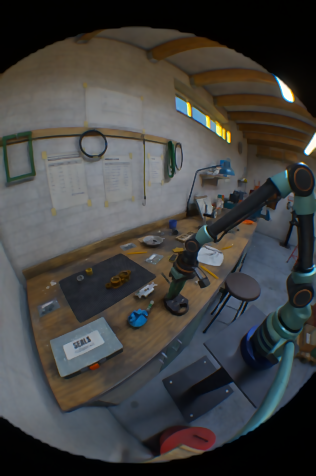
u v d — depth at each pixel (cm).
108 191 83.1
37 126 44.1
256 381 22.1
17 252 59.8
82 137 58.7
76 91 45.3
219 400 56.8
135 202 99.5
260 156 236.8
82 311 49.4
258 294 78.2
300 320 17.6
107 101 57.8
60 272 71.9
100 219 86.8
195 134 115.0
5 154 39.1
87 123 58.3
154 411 59.8
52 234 70.3
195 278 63.7
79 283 63.3
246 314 46.6
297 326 18.3
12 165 44.9
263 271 183.0
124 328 43.6
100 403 40.8
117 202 90.2
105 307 51.4
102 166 74.7
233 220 27.2
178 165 114.6
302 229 16.8
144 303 53.2
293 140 127.4
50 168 57.3
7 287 42.5
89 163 69.3
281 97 41.8
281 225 260.1
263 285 157.2
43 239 67.7
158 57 47.8
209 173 134.5
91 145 65.6
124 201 93.4
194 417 49.4
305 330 61.3
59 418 16.6
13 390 12.4
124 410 61.3
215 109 123.6
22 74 20.0
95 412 40.4
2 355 18.0
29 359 29.4
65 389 23.9
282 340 20.4
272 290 145.0
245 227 118.4
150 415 57.0
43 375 30.3
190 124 105.7
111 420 45.6
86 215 79.8
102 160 73.0
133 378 44.6
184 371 86.3
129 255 85.0
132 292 58.5
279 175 17.0
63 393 22.7
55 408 19.9
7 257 55.6
